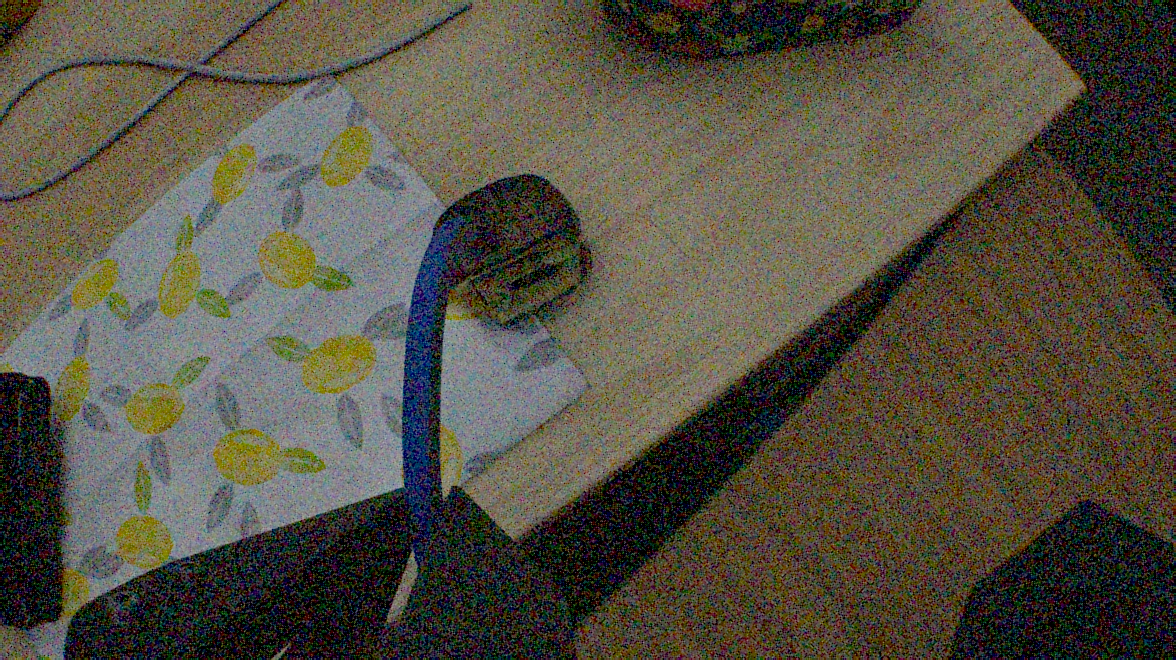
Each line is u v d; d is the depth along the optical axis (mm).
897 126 267
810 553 282
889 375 290
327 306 287
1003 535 266
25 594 260
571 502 262
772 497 289
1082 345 274
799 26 263
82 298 310
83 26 361
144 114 328
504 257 261
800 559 282
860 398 291
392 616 260
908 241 257
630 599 291
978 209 297
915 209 259
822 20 260
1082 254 282
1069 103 256
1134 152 987
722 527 290
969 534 270
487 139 293
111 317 304
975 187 257
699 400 259
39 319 313
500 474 264
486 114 295
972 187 257
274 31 326
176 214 310
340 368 281
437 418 129
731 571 286
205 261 301
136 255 309
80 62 348
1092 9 1062
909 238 257
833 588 277
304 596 97
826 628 274
